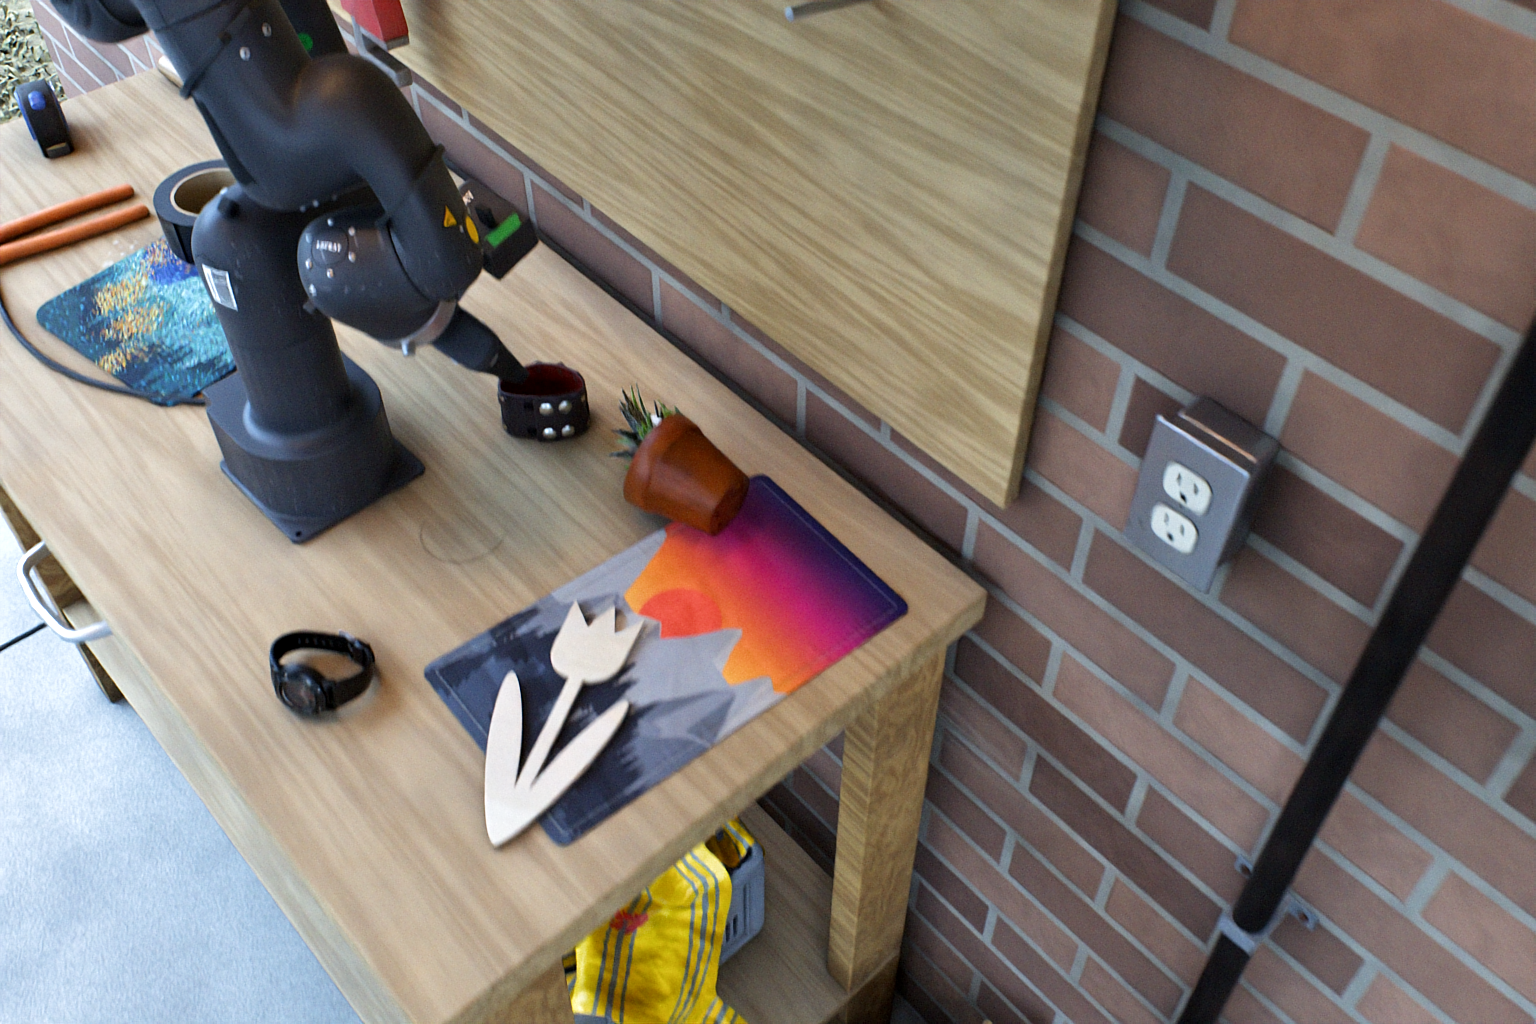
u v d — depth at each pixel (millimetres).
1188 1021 1225
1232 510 890
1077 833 1312
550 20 1260
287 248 1065
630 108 1232
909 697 1250
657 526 1226
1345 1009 1138
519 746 1065
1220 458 876
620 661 1120
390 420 1307
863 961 1587
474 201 1095
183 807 2010
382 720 1087
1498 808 912
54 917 1897
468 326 1100
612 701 1100
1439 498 827
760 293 1220
